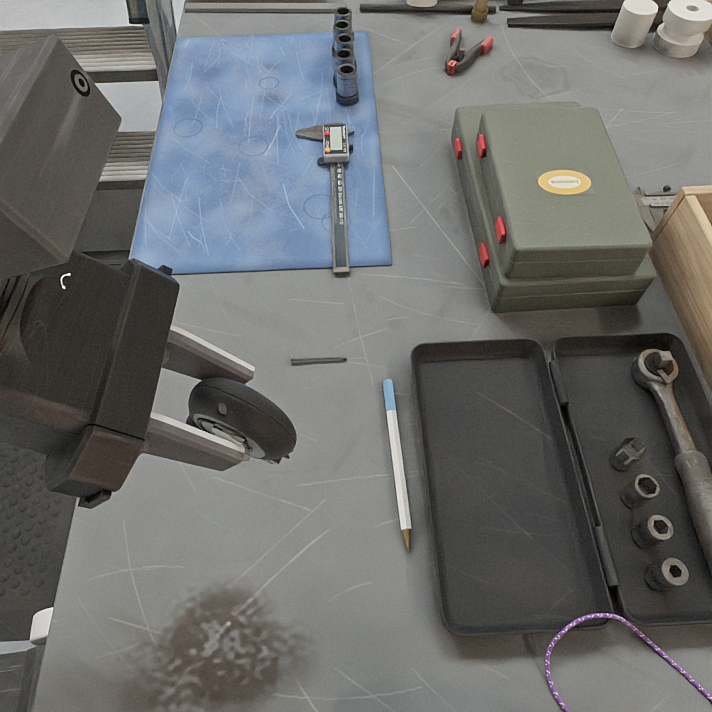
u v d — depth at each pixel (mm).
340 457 465
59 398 228
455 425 476
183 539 431
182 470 460
